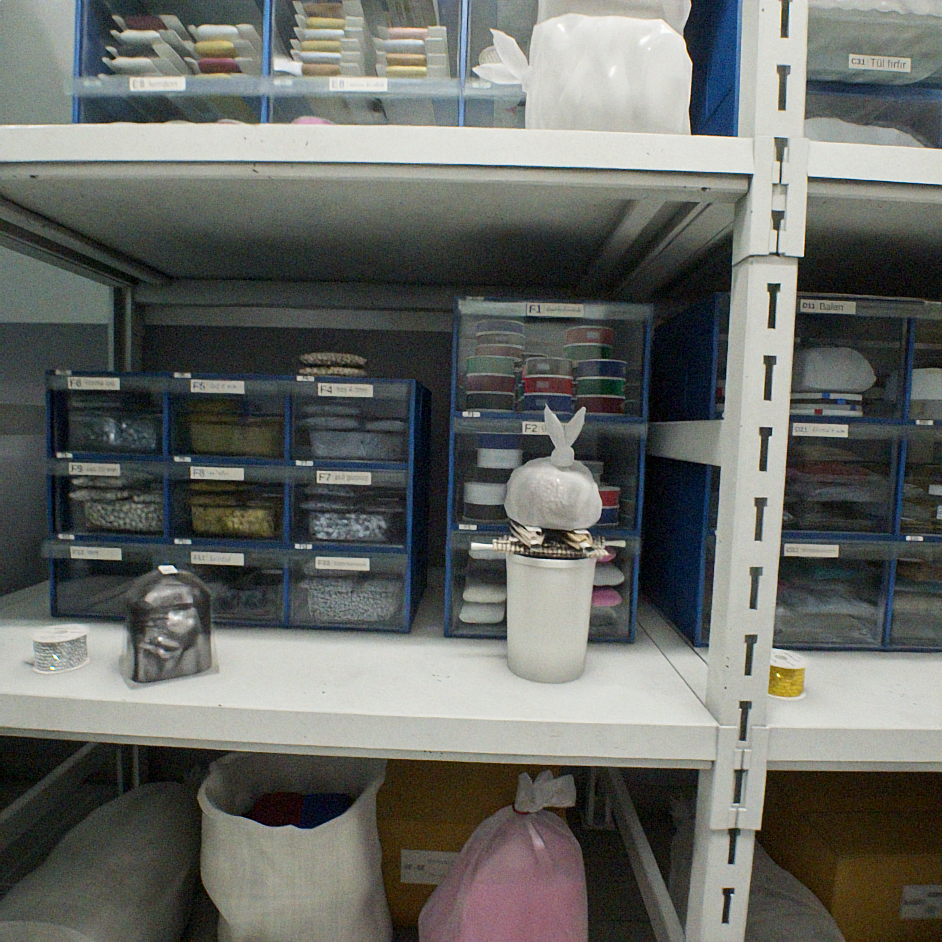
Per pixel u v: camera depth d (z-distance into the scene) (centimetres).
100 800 143.8
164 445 93.6
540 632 77.5
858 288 123.5
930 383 91.6
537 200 83.4
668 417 110.3
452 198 83.7
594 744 68.1
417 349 141.4
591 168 63.9
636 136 63.4
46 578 146.9
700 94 97.3
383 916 92.4
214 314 141.5
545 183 64.3
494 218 91.3
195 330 141.9
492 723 68.3
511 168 64.1
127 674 75.4
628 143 63.4
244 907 81.2
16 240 100.0
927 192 63.5
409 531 94.0
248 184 66.4
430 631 96.9
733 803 73.4
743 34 66.5
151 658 73.5
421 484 108.6
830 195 63.9
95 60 90.6
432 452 143.1
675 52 64.6
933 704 73.8
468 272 123.7
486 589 95.7
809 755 67.9
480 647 90.5
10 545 146.4
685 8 66.8
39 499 145.5
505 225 94.3
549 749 68.2
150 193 84.1
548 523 76.6
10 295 141.9
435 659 85.2
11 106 138.6
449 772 120.0
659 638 96.9
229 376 92.7
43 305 142.0
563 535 80.4
